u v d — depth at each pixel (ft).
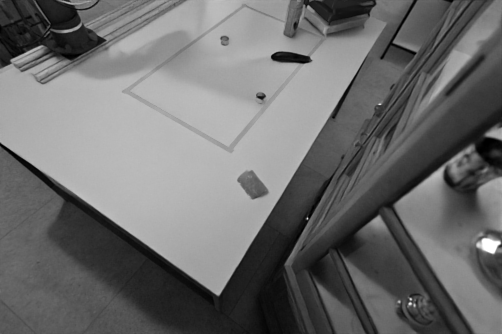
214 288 2.596
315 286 2.589
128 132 3.497
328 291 2.632
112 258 5.397
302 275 2.747
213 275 2.659
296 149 3.628
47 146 3.260
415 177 1.130
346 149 7.578
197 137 3.567
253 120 3.832
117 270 5.287
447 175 1.482
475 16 1.678
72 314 4.830
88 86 3.866
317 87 4.369
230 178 3.280
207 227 2.918
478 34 2.441
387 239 2.115
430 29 10.282
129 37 4.578
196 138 3.557
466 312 1.135
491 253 1.227
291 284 2.960
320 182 6.891
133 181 3.124
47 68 3.818
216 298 3.243
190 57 4.454
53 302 4.901
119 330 4.768
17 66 3.824
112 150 3.323
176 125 3.641
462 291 1.180
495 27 2.539
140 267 5.363
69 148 3.276
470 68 0.929
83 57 4.113
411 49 9.397
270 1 5.746
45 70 3.767
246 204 3.114
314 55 4.842
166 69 4.234
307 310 2.808
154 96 3.892
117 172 3.166
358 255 2.021
